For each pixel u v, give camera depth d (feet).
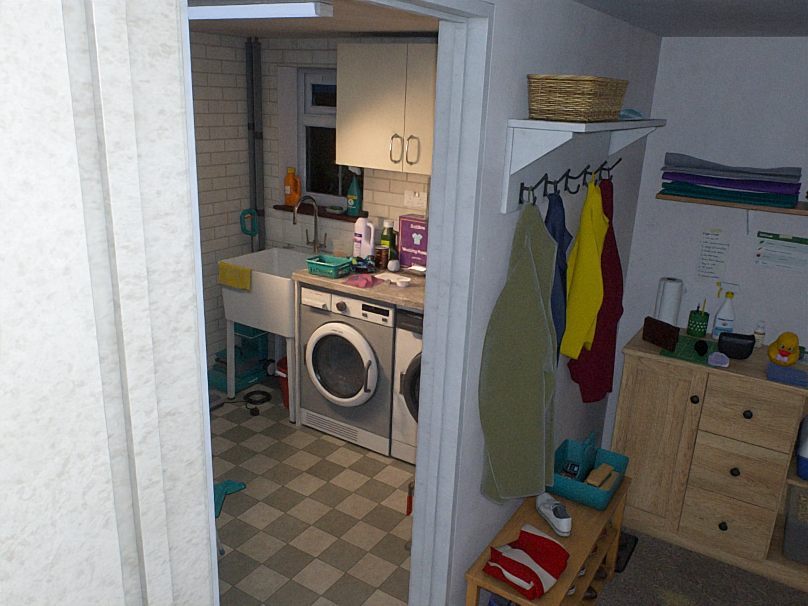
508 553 6.475
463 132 5.160
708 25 7.631
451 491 6.066
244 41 13.087
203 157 12.795
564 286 6.469
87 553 2.018
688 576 8.816
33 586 1.877
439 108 5.221
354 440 11.619
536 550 6.617
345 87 11.001
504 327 5.989
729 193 8.772
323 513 9.775
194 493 2.571
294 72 13.382
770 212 9.023
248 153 13.761
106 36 1.867
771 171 8.209
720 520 8.901
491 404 6.196
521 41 5.395
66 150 1.718
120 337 2.122
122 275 2.063
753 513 8.646
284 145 13.552
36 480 1.823
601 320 7.995
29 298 1.708
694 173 8.620
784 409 8.150
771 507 8.507
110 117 1.925
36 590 1.888
